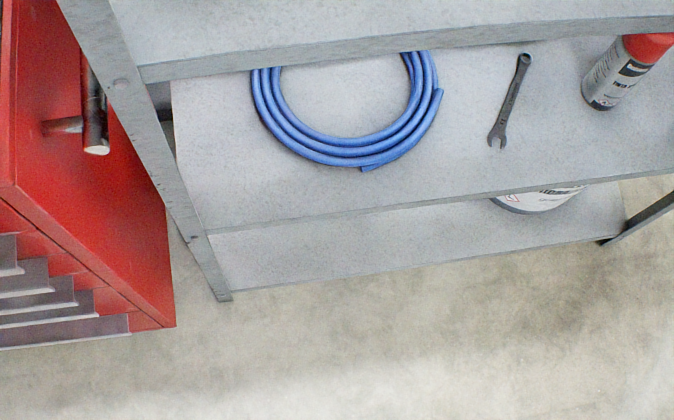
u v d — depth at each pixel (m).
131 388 1.401
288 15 0.502
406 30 0.498
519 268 1.467
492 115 0.969
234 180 0.943
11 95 0.523
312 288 1.458
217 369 1.412
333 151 0.929
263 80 0.959
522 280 1.460
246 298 1.453
